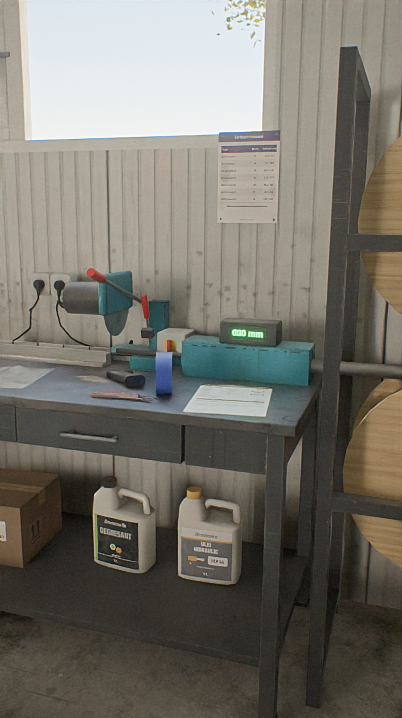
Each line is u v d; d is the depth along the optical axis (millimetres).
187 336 2161
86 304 2103
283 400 1764
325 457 1685
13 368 2069
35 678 1953
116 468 2564
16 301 2551
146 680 1949
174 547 2338
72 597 2023
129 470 2548
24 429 1827
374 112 2015
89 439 1716
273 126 2116
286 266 2196
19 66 2400
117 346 2334
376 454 1762
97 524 2178
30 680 1944
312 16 2014
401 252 1637
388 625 2227
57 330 2520
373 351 2164
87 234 2399
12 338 2591
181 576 2131
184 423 1636
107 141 2349
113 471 2571
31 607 1969
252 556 2281
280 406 1707
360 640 2146
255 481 2391
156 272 2345
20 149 2462
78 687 1917
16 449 2695
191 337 2077
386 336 2141
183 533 2092
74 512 2669
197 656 2059
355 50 1469
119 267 2386
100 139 2356
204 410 1660
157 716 1808
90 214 2379
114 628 1878
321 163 2094
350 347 2085
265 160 2141
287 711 1832
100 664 2017
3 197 2476
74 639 2136
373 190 1628
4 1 2367
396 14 1942
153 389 1865
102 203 2355
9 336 2594
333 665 2023
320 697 1852
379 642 2136
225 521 2088
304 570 2209
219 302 2295
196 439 1672
